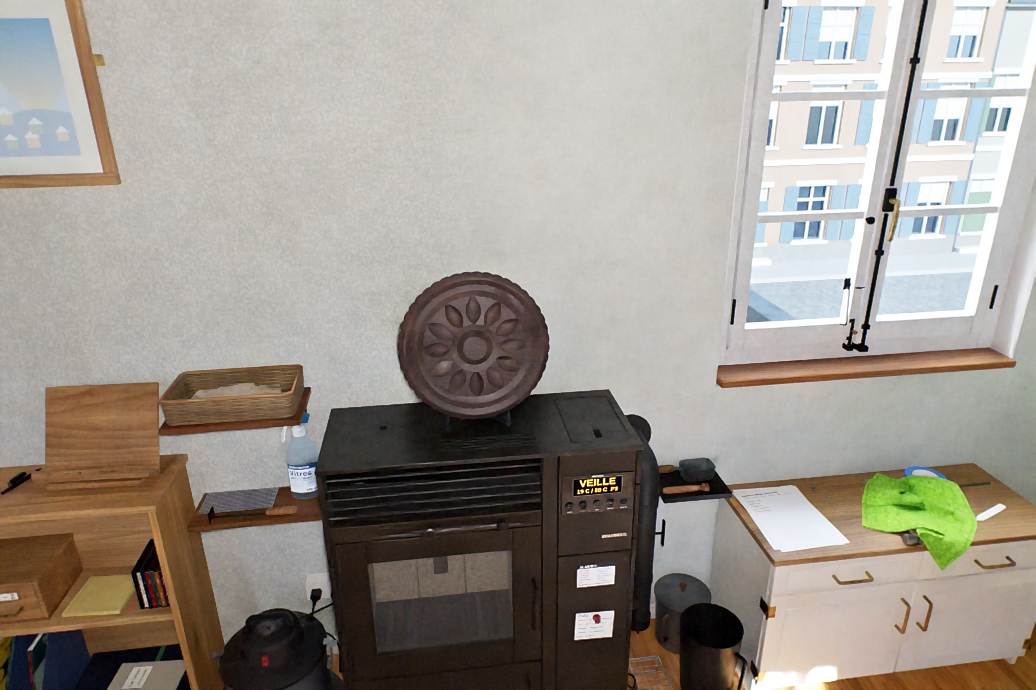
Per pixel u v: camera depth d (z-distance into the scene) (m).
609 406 1.848
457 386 1.696
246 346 1.857
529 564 1.737
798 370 2.128
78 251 1.712
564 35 1.682
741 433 2.173
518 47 1.678
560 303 1.933
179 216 1.714
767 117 1.890
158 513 1.737
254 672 1.833
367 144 1.712
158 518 1.735
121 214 1.694
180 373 1.838
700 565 2.346
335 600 1.697
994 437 2.316
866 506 2.084
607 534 1.736
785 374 2.101
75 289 1.744
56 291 1.739
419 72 1.668
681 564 2.333
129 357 1.825
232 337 1.842
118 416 1.804
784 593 1.916
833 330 2.161
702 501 2.249
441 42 1.651
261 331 1.847
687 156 1.830
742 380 2.070
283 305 1.830
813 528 1.991
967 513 2.043
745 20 1.725
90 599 1.881
